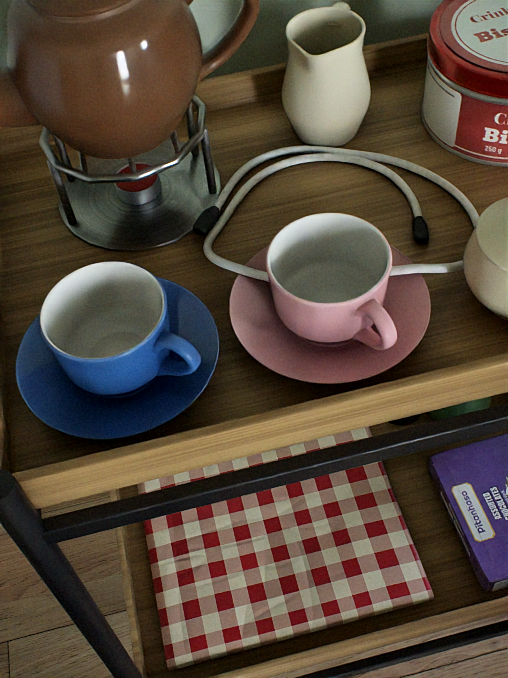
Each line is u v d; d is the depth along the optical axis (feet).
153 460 1.752
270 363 1.867
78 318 1.942
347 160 2.332
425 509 3.487
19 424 1.892
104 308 1.970
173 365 1.837
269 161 2.375
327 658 3.139
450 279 2.056
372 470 3.574
